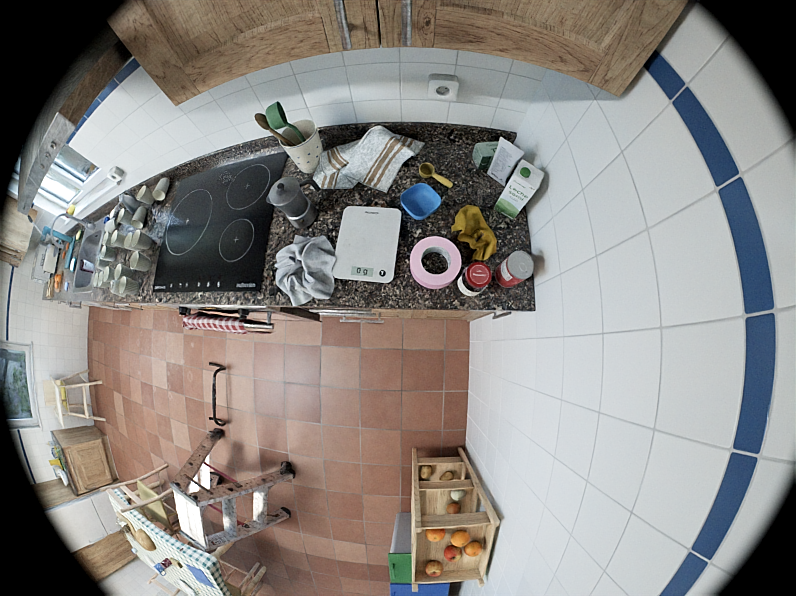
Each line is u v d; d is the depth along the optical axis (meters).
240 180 0.772
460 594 0.977
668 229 0.240
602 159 0.365
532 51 0.218
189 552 0.698
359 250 0.722
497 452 0.938
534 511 0.544
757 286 0.095
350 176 0.748
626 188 0.318
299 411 1.537
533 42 0.202
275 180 0.768
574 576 0.271
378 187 0.764
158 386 1.522
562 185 0.533
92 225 0.726
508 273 0.639
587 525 0.319
